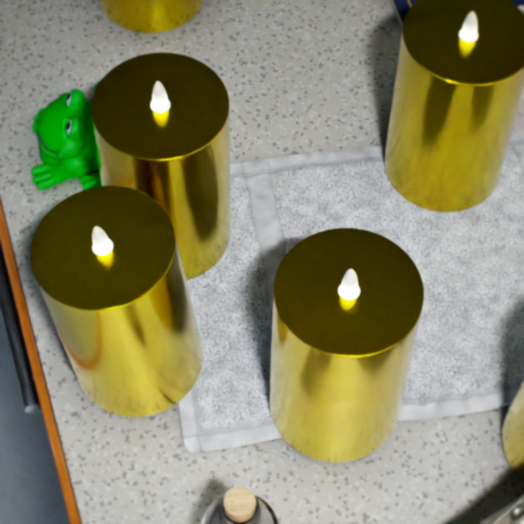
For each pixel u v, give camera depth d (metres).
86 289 0.694
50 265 0.703
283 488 0.773
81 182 0.880
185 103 0.754
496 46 0.778
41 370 0.812
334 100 0.922
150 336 0.722
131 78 0.763
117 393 0.767
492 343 0.819
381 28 0.957
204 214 0.790
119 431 0.791
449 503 0.768
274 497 0.770
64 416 0.796
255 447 0.786
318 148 0.900
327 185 0.879
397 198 0.874
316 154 0.892
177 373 0.770
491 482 0.775
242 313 0.829
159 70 0.767
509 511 0.668
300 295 0.689
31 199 0.877
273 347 0.725
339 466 0.780
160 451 0.784
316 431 0.746
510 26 0.786
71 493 0.770
